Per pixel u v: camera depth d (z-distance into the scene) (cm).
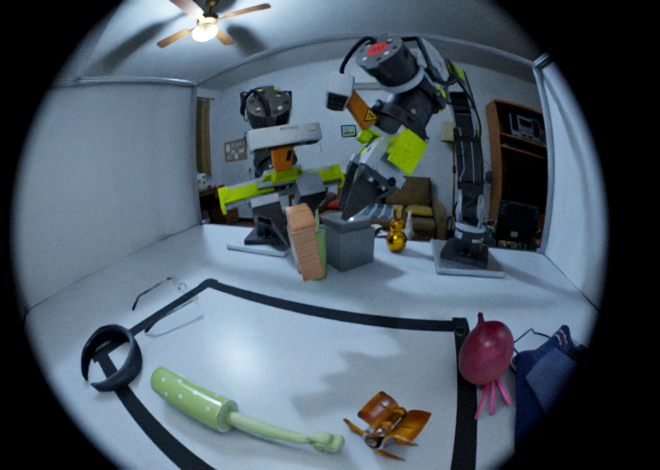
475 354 16.6
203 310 38.4
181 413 16.2
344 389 22.2
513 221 106.3
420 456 10.4
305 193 31.8
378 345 29.1
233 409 17.0
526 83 136.0
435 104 20.1
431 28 129.7
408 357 25.6
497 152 194.3
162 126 72.9
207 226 98.3
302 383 23.6
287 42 210.7
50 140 23.8
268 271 54.2
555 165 32.8
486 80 179.5
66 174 34.6
